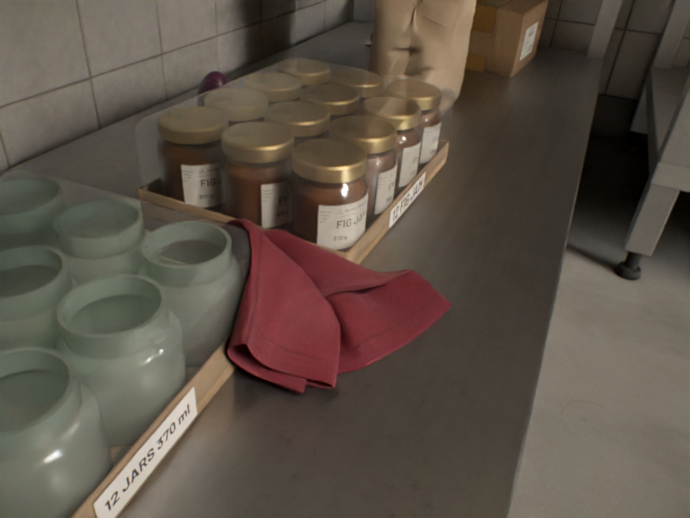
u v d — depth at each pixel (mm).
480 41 1115
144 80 890
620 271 924
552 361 750
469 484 356
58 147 774
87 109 802
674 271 950
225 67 1080
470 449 378
